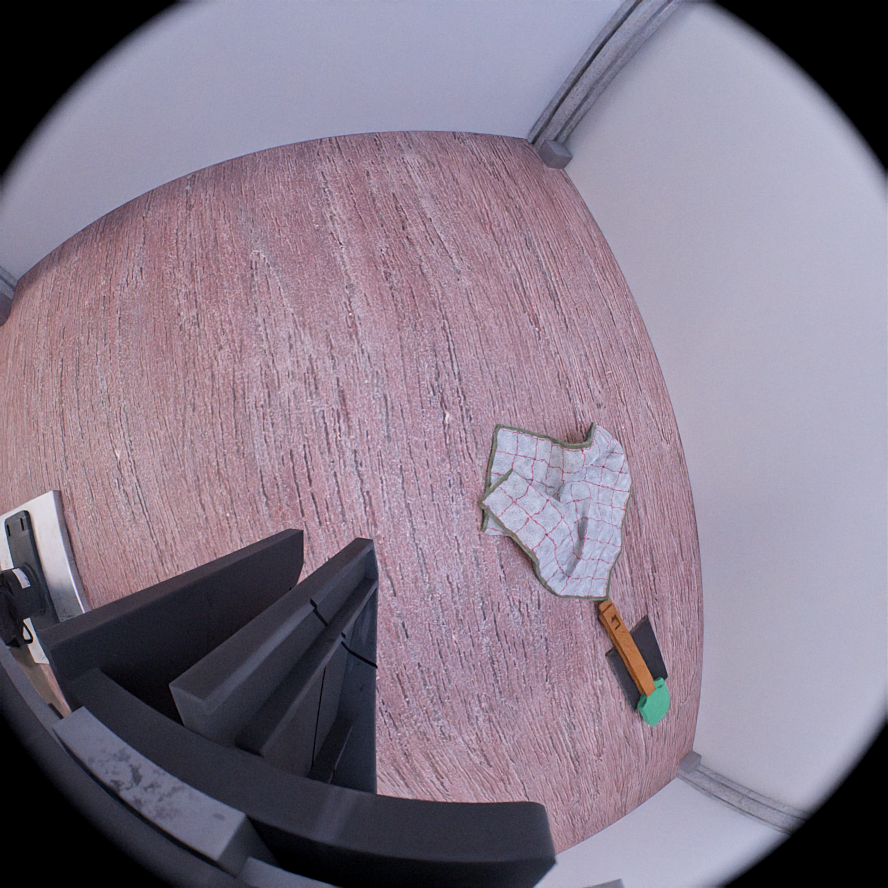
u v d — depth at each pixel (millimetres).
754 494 324
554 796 333
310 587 55
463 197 389
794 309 215
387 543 324
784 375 253
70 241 234
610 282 432
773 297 236
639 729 379
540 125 395
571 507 370
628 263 424
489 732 325
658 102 227
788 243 188
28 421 212
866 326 131
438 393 352
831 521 210
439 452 346
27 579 160
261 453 303
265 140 310
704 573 422
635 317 436
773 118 108
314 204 339
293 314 323
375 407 335
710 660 404
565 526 334
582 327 407
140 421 270
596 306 418
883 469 137
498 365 371
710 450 386
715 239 277
